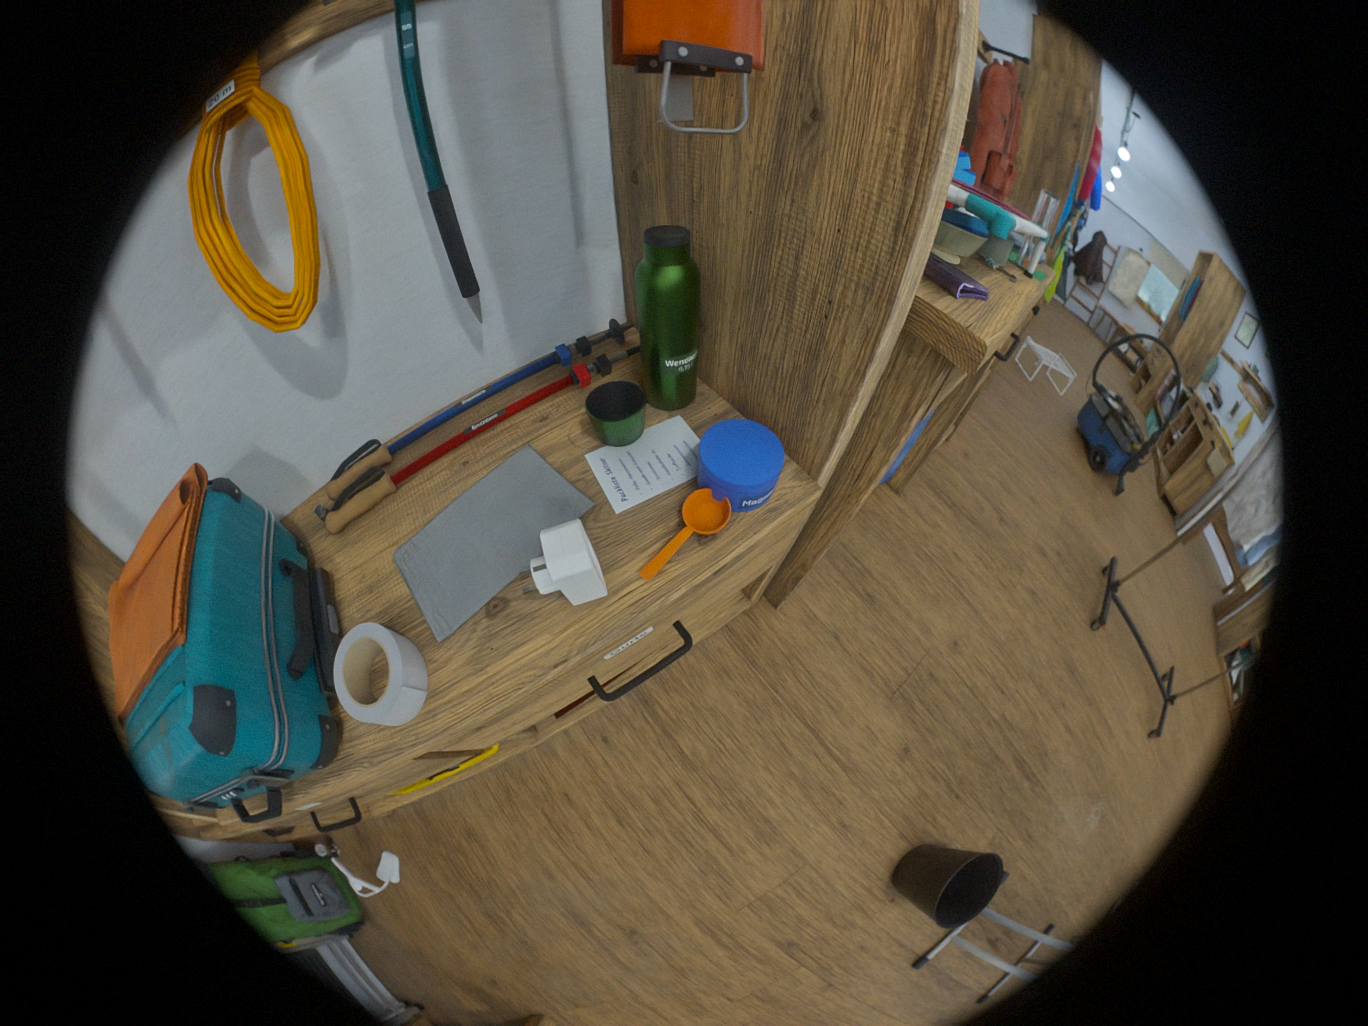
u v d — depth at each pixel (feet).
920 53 0.275
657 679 2.898
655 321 1.370
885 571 3.389
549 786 2.327
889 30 0.268
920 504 3.829
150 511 0.559
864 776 2.293
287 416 1.194
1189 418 2.897
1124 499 3.739
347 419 1.485
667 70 0.384
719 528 1.335
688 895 1.766
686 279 1.234
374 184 0.839
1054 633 2.722
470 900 1.518
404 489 1.542
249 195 0.417
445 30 0.436
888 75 0.382
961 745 2.283
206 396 0.739
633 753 2.533
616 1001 0.925
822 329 1.098
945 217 1.193
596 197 1.535
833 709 2.678
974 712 2.446
